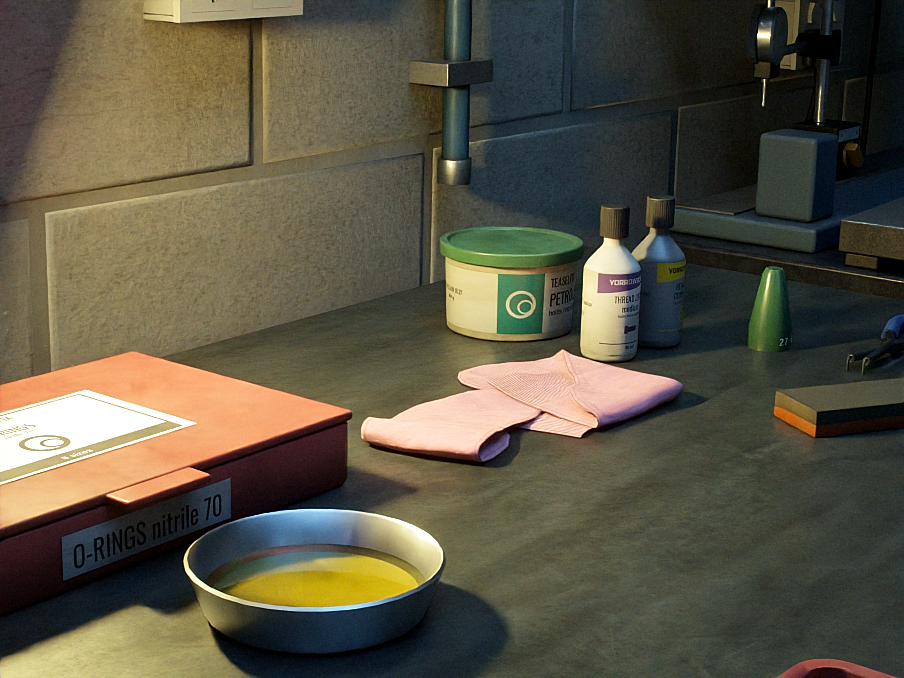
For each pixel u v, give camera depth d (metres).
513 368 1.056
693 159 1.695
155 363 0.914
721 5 1.686
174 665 0.645
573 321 1.186
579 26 1.481
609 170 1.565
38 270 1.039
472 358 1.085
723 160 1.748
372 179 1.287
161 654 0.654
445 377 1.041
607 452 0.907
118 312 1.097
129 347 1.111
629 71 1.563
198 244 1.146
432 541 0.712
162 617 0.688
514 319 1.120
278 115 1.188
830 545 0.781
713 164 1.732
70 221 1.051
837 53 1.665
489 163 1.407
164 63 1.091
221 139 1.146
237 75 1.148
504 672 0.646
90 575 0.717
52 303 1.051
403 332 1.145
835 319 1.209
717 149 1.733
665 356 1.100
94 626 0.678
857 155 1.663
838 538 0.790
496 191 1.422
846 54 1.948
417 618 0.676
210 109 1.132
